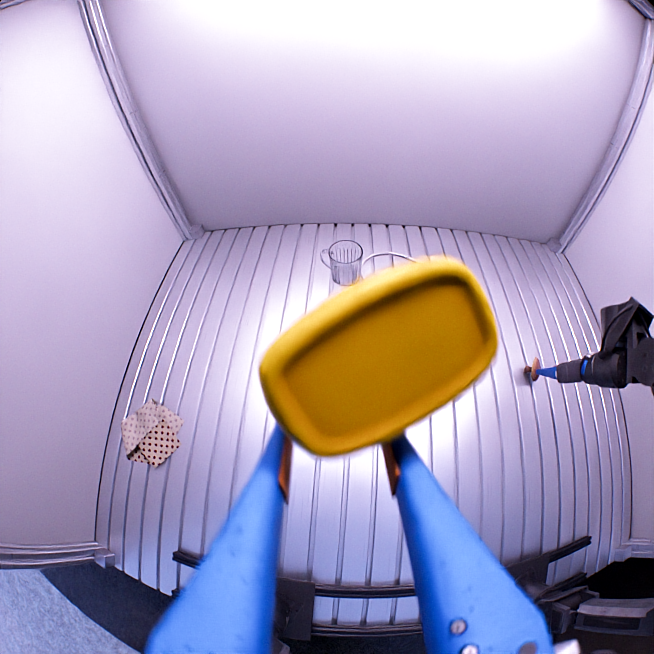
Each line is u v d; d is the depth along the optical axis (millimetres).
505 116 393
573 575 225
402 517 60
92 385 449
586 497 317
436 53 309
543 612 138
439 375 63
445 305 62
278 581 313
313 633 256
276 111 471
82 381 420
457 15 215
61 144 265
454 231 730
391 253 684
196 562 330
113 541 345
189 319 629
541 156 447
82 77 224
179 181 633
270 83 408
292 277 686
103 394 482
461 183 591
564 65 209
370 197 678
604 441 369
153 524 379
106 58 235
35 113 167
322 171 617
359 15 260
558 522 316
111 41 212
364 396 62
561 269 638
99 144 366
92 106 296
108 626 563
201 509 403
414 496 57
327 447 62
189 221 767
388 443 78
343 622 279
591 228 516
